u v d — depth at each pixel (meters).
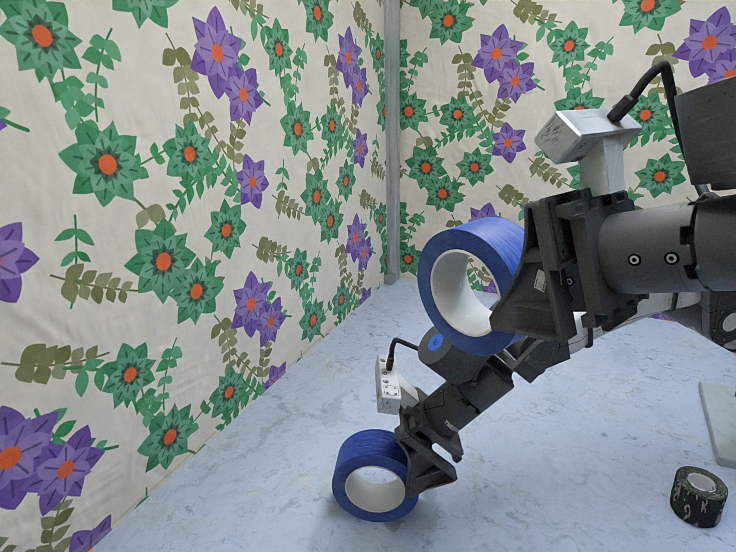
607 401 0.907
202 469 0.776
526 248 0.348
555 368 1.010
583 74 1.081
